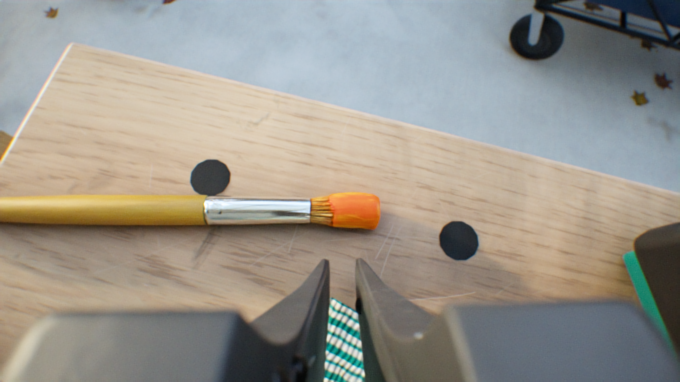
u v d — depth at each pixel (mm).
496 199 178
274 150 179
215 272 159
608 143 1237
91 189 167
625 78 1329
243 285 158
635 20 1422
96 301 152
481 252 170
